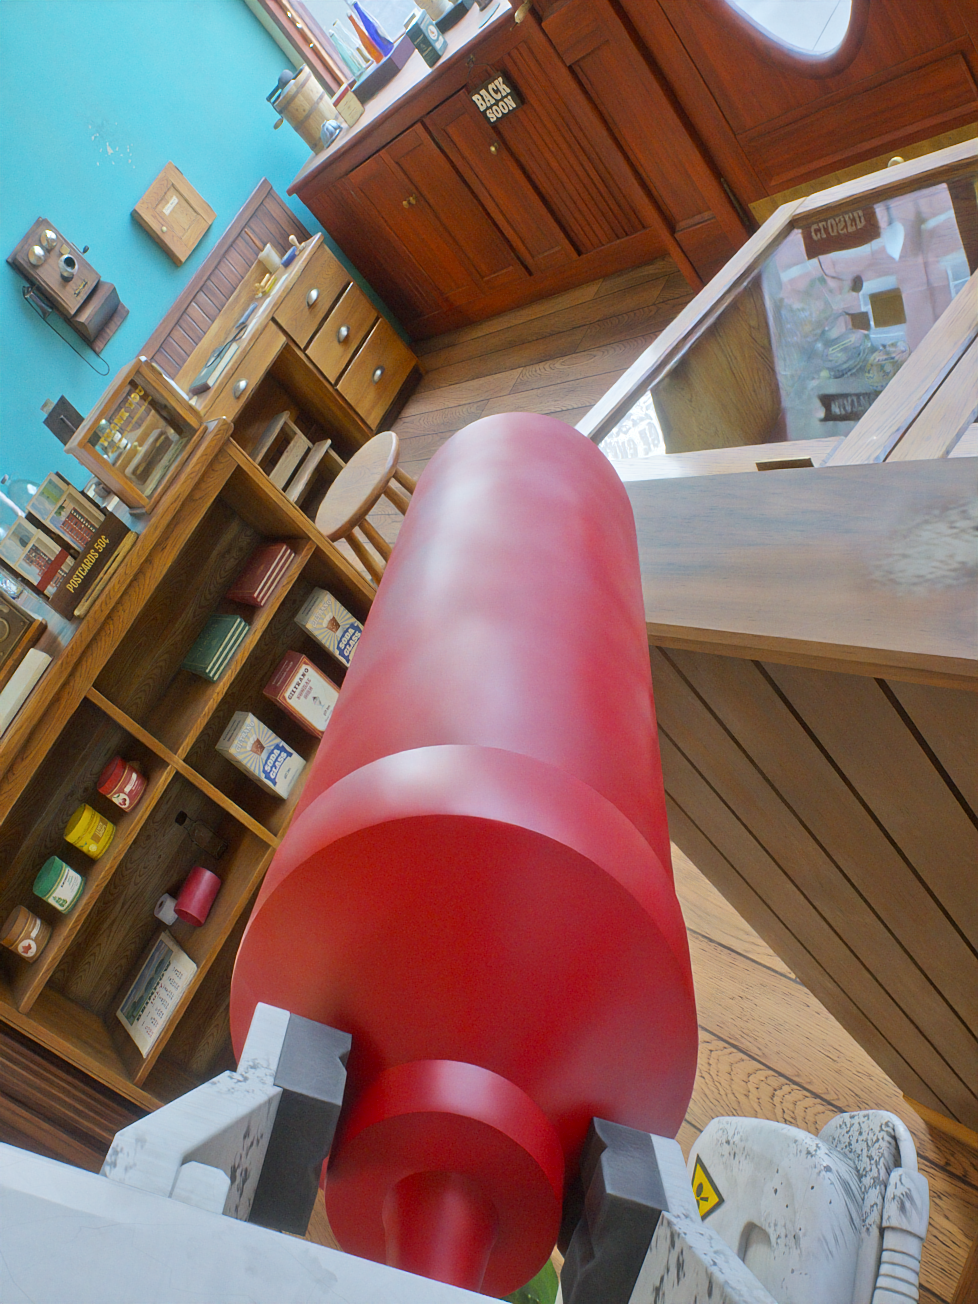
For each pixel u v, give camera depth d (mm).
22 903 2520
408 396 5174
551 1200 142
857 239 1133
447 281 4910
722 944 1942
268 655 2833
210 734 2756
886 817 735
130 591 2258
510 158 3942
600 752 179
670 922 161
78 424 2878
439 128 4068
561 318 4276
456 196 4354
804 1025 1730
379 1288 98
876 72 2451
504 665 188
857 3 2334
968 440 613
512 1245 146
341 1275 98
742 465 765
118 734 2625
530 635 199
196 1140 116
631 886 154
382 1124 139
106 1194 96
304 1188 135
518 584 216
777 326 1185
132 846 2660
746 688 714
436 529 250
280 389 5272
